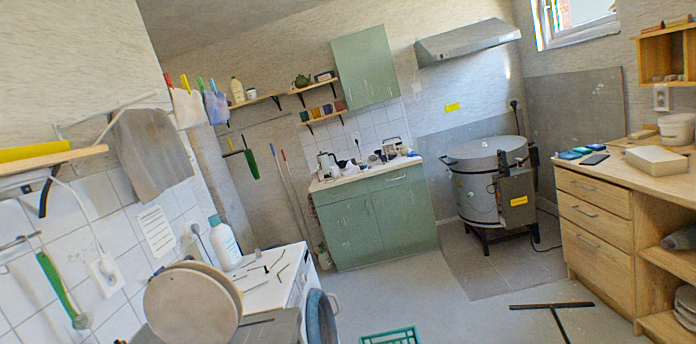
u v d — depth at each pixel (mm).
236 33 2713
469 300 1960
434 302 2043
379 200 2525
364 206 2545
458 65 2726
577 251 1667
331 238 2633
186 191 1487
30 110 846
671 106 1434
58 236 832
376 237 2609
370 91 2534
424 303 2064
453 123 2856
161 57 2700
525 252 2252
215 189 2727
